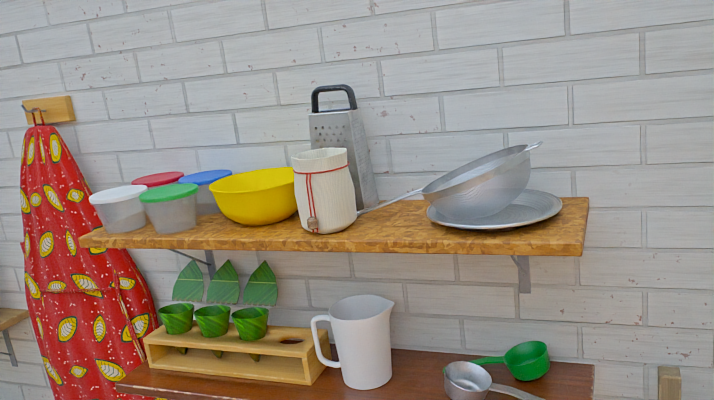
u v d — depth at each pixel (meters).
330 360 1.290
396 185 1.212
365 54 1.161
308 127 1.246
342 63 1.182
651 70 0.994
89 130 1.458
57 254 1.505
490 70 1.086
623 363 1.145
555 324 1.172
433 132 1.155
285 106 1.252
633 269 1.092
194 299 1.384
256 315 1.318
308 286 1.354
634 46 0.994
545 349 1.143
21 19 1.439
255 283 1.338
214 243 1.109
